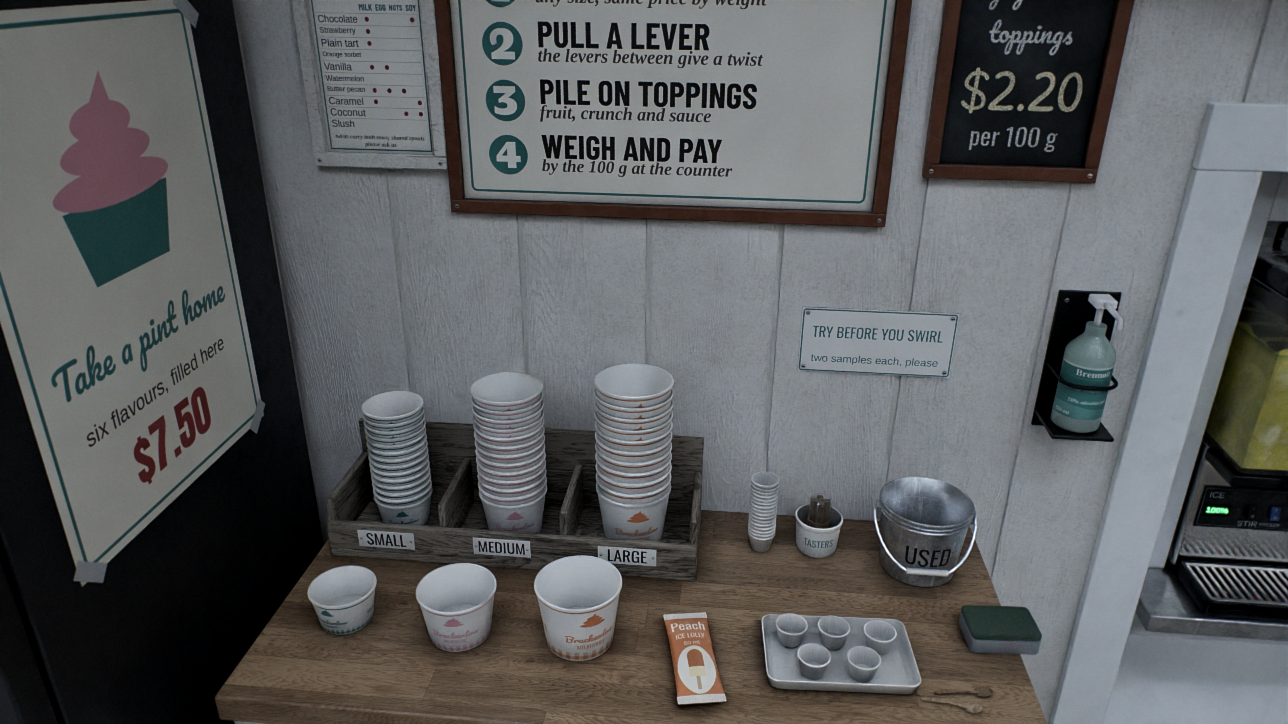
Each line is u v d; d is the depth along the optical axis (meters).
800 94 1.280
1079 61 1.226
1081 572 1.560
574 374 1.503
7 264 0.888
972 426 1.468
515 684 1.182
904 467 1.511
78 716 1.020
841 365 1.443
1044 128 1.266
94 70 0.994
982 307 1.385
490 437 1.352
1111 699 1.819
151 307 1.112
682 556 1.364
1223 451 1.550
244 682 1.181
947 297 1.384
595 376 1.355
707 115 1.305
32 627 0.948
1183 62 1.217
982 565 1.423
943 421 1.470
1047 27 1.213
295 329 1.521
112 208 1.033
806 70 1.266
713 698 1.145
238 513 1.337
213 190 1.231
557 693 1.168
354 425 1.587
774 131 1.305
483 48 1.298
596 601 1.288
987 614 1.268
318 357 1.539
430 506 1.537
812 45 1.252
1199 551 1.647
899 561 1.368
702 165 1.335
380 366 1.534
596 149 1.341
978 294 1.377
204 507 1.248
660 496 1.386
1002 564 1.570
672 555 1.365
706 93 1.293
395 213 1.418
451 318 1.483
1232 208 1.271
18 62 0.889
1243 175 1.251
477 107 1.334
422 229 1.425
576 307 1.453
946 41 1.222
